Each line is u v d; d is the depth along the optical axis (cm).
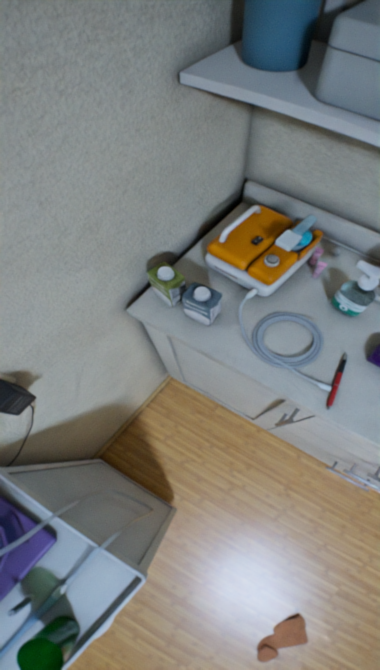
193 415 153.0
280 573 126.2
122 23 31.9
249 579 125.6
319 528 132.9
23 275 47.0
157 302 75.6
